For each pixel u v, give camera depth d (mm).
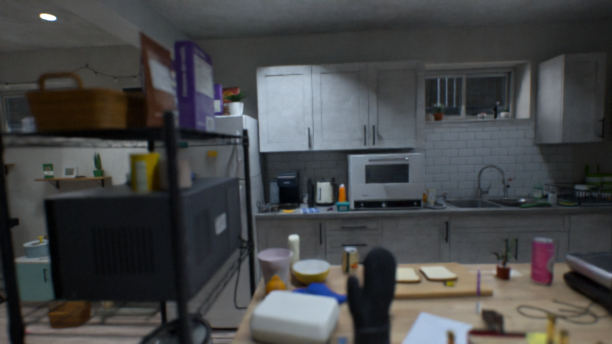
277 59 2922
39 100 711
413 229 2411
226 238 1036
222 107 2582
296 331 761
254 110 2976
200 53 1019
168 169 639
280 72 2605
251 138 2464
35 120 721
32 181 3175
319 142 2636
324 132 2635
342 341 690
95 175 3007
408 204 2409
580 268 985
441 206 2515
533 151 2852
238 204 1178
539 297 986
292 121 2642
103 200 743
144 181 790
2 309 2846
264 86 2623
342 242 2453
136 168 786
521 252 2377
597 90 2468
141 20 2114
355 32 2859
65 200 749
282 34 2874
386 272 731
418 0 2275
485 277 1150
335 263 2471
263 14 2436
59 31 2613
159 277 752
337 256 2458
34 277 2816
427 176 2929
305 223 2450
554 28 2754
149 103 763
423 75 2539
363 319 721
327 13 2455
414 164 2378
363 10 2419
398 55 2854
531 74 2800
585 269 965
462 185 2917
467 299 991
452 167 2908
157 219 739
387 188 2406
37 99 710
